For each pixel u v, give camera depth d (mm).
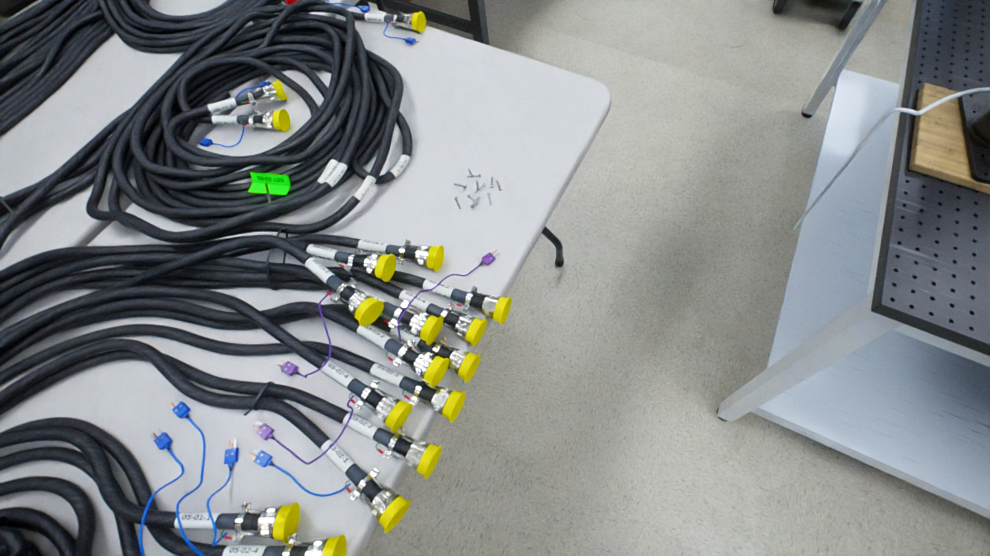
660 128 2045
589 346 1576
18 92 1142
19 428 756
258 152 1055
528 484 1377
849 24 2361
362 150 1035
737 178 1906
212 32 1167
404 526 1331
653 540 1304
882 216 850
